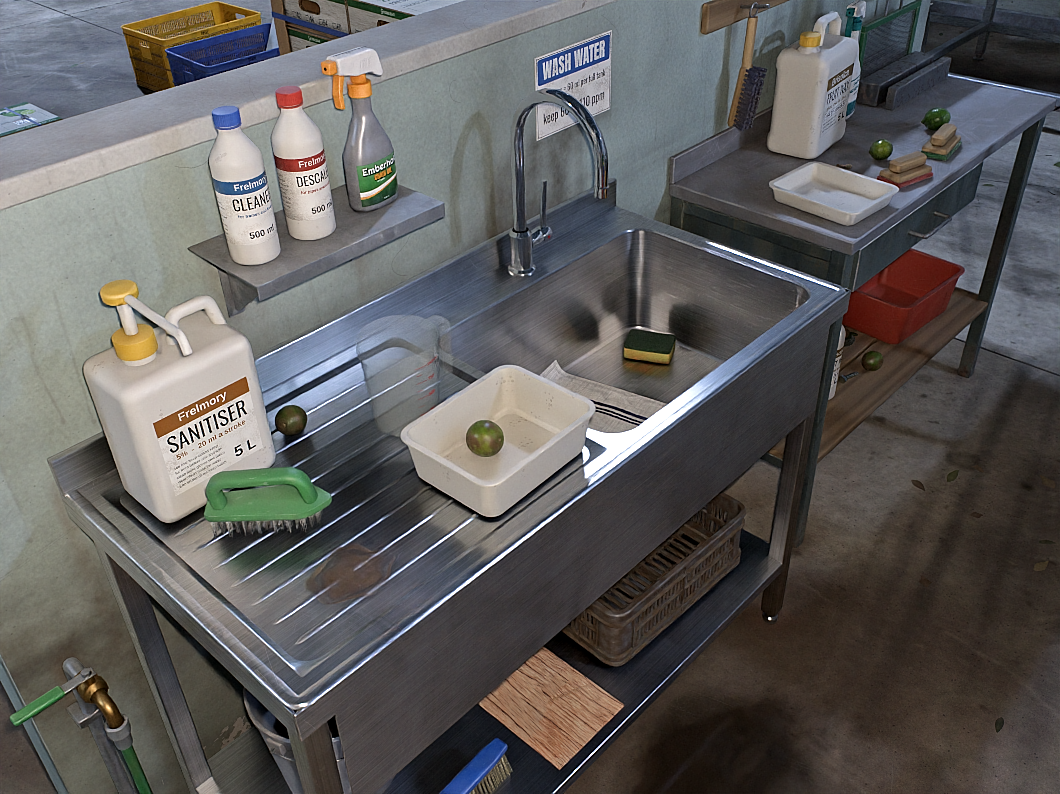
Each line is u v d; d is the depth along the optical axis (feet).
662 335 6.631
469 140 5.636
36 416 4.368
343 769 5.303
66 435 4.508
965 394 9.664
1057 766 6.438
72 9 22.116
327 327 5.325
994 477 8.683
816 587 7.718
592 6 5.898
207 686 5.792
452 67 5.336
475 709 6.128
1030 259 11.752
